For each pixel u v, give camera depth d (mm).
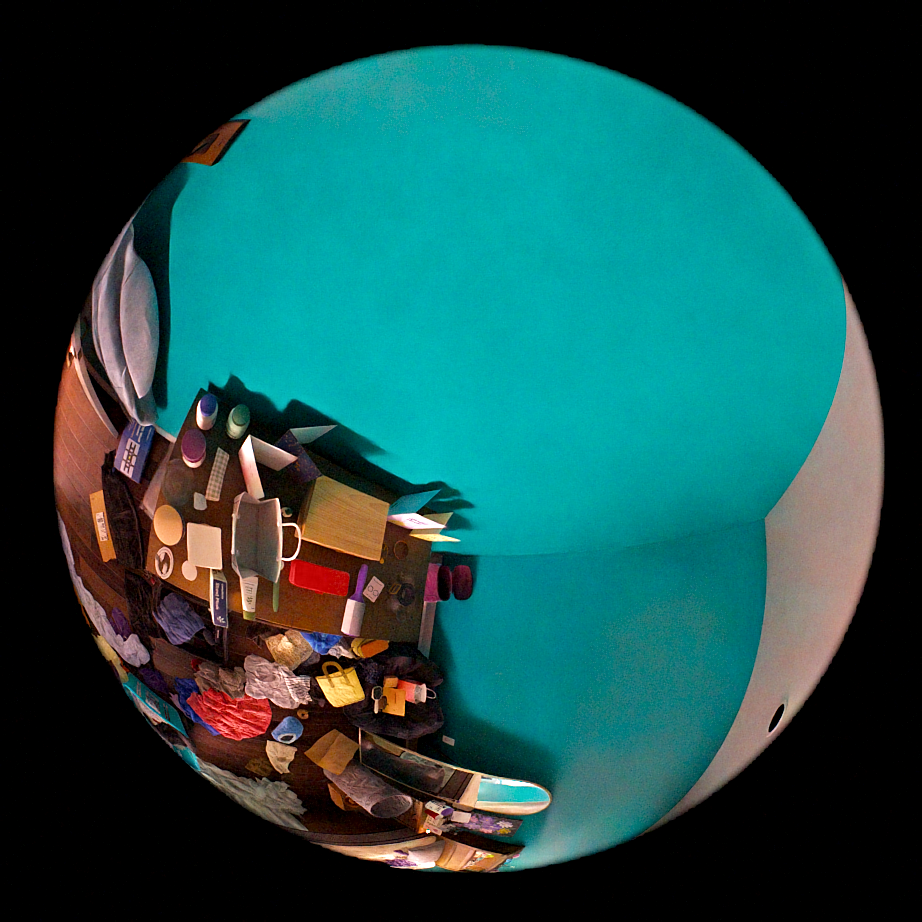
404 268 313
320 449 830
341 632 710
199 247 203
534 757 1102
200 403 444
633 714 961
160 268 187
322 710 1274
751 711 304
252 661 1073
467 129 136
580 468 734
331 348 453
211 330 385
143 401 480
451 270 314
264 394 590
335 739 1168
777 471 562
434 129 135
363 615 785
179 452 454
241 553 551
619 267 265
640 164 128
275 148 104
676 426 511
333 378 527
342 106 76
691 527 1132
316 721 1191
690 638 1014
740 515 947
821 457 332
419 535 978
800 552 458
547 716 1262
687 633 1043
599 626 1407
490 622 1854
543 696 1361
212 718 552
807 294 111
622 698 1070
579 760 932
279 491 679
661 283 263
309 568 659
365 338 430
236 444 596
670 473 691
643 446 599
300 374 519
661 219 184
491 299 348
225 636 949
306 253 279
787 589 513
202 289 287
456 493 1002
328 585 687
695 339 319
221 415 566
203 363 476
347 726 1342
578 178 174
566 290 316
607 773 746
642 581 1372
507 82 61
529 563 1889
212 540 397
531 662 1538
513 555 1991
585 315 344
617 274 275
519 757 1152
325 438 761
